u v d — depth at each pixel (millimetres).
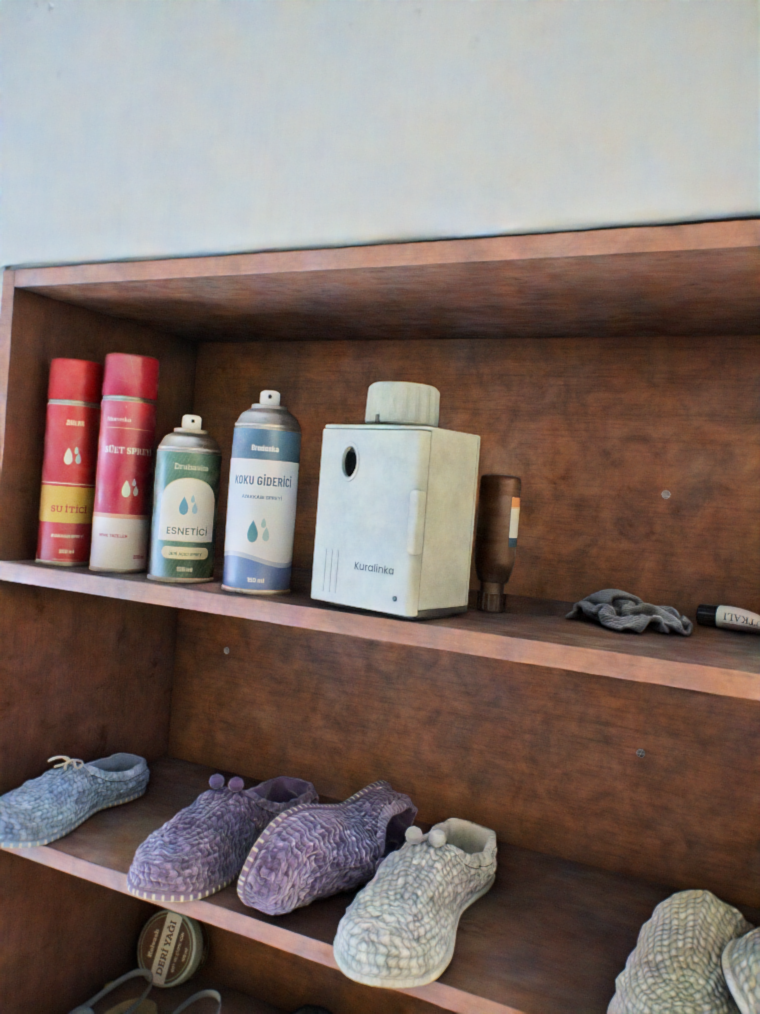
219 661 1145
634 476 911
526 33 663
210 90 797
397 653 1030
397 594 691
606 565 922
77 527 916
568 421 944
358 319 933
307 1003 1075
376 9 721
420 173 701
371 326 967
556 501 948
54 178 884
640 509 908
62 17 883
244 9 781
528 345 965
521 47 665
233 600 771
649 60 622
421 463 684
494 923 779
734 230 591
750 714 857
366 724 1046
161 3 825
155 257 829
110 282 845
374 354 1051
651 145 620
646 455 906
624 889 870
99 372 926
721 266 637
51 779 935
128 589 826
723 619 795
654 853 895
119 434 879
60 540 909
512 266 680
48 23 892
